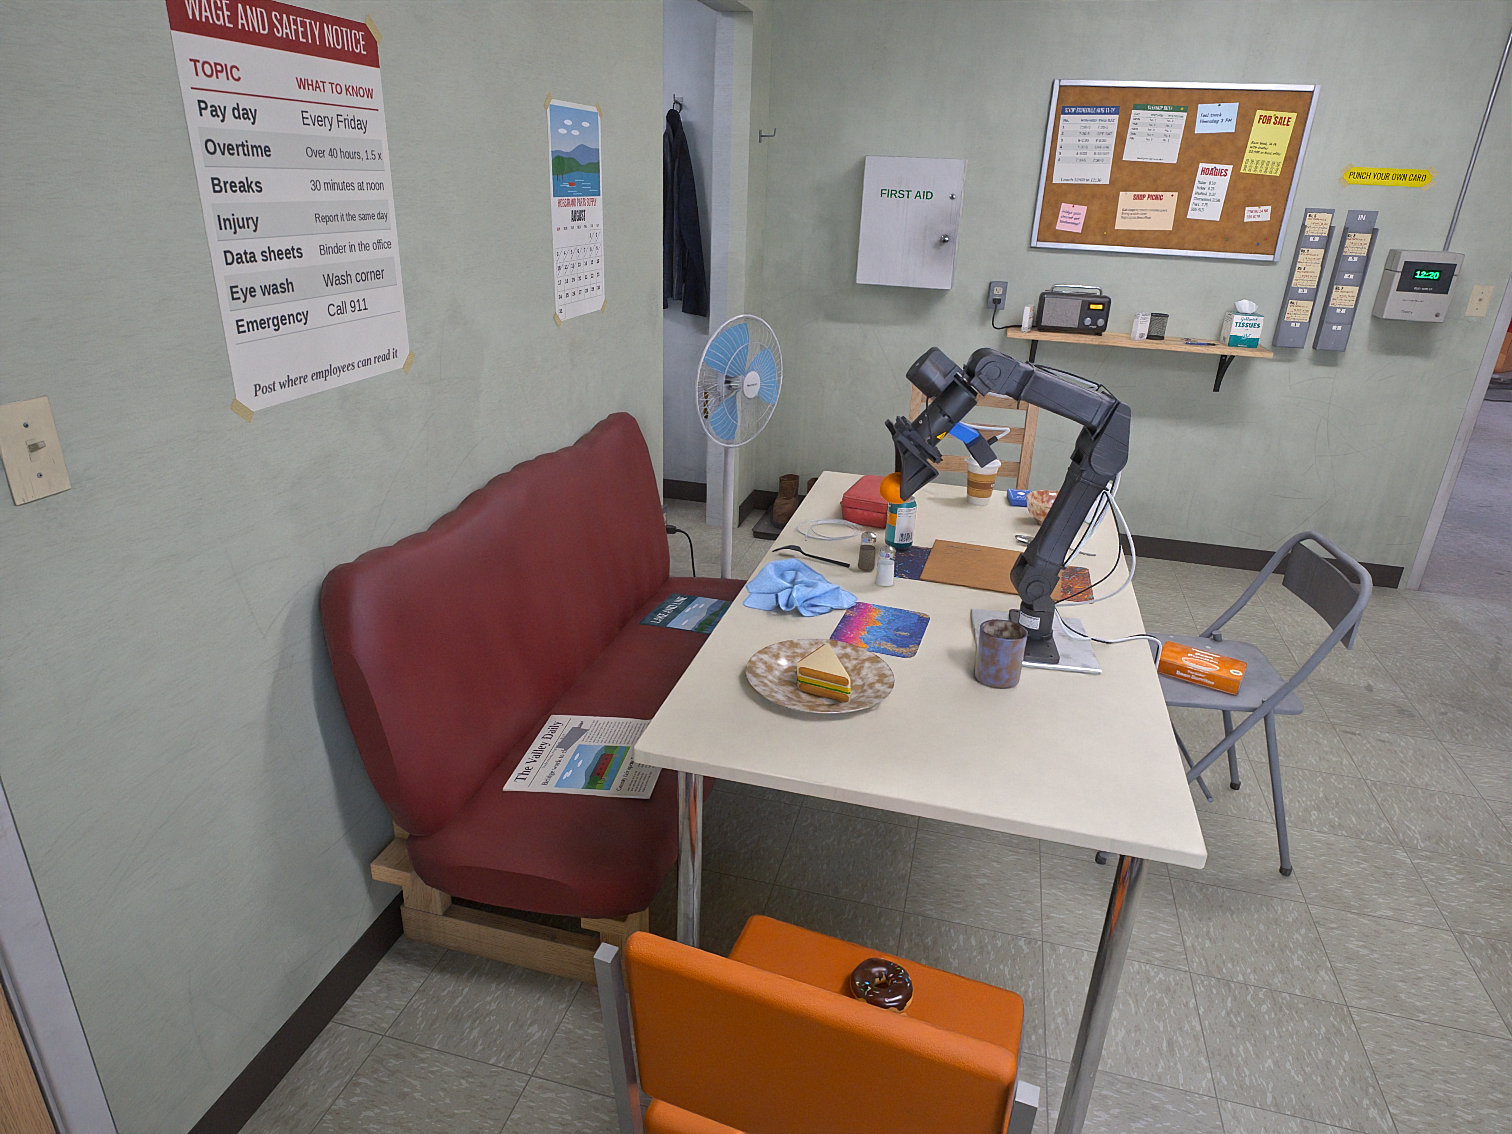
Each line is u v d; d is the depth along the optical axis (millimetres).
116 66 1121
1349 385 3778
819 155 3952
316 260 1485
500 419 2114
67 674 1164
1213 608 3741
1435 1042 1847
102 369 1155
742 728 1439
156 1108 1398
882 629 1773
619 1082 1040
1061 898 2177
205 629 1368
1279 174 3560
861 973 1304
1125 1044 1812
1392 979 1993
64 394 1112
